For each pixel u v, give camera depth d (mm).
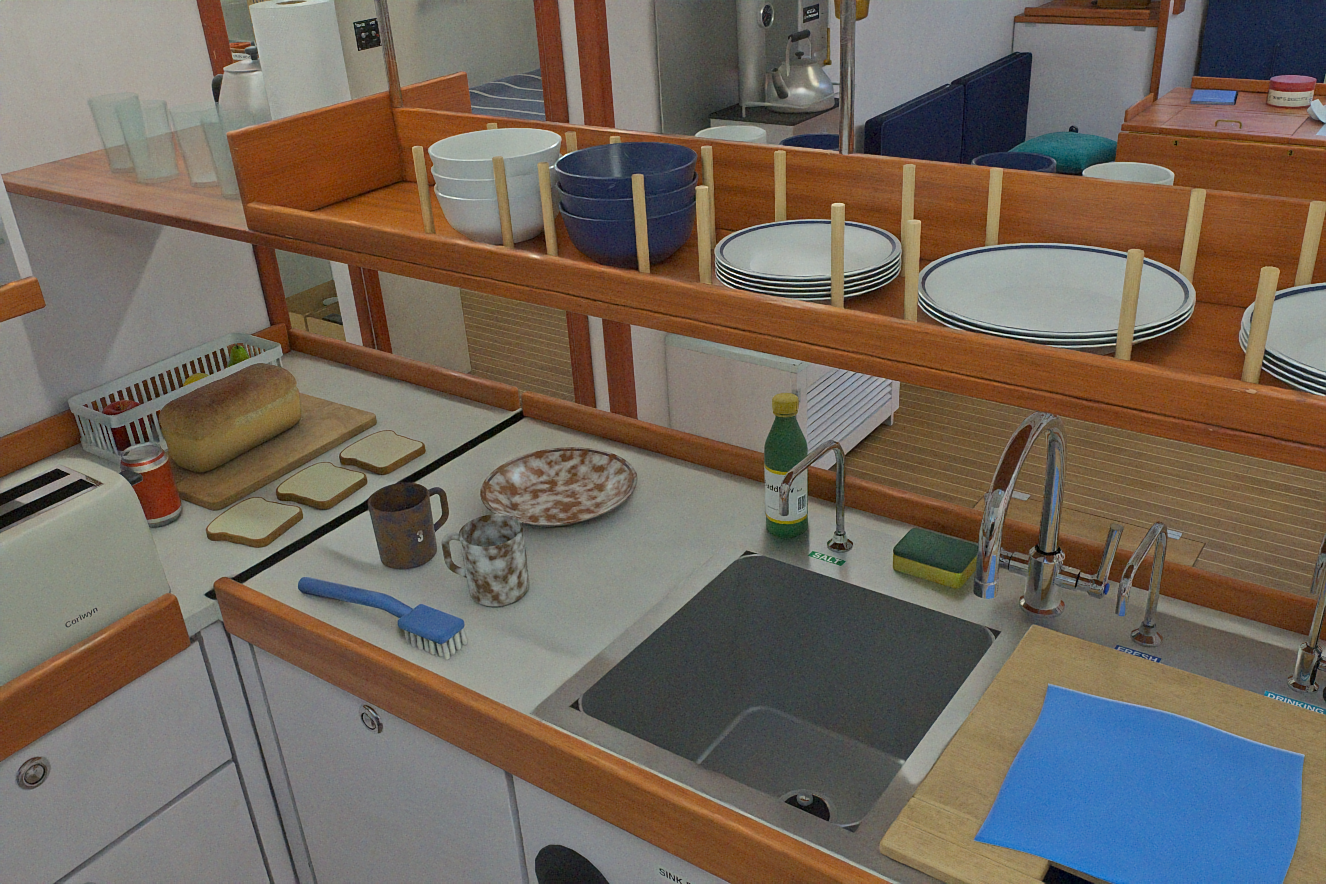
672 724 1534
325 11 1585
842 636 1561
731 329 1086
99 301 2014
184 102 2058
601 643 1437
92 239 1979
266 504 1766
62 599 1424
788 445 1559
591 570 1581
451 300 4314
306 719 1587
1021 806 1134
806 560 1570
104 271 2009
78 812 1492
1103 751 1195
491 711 1277
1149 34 4773
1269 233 1019
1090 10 4861
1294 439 833
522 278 1216
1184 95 4592
